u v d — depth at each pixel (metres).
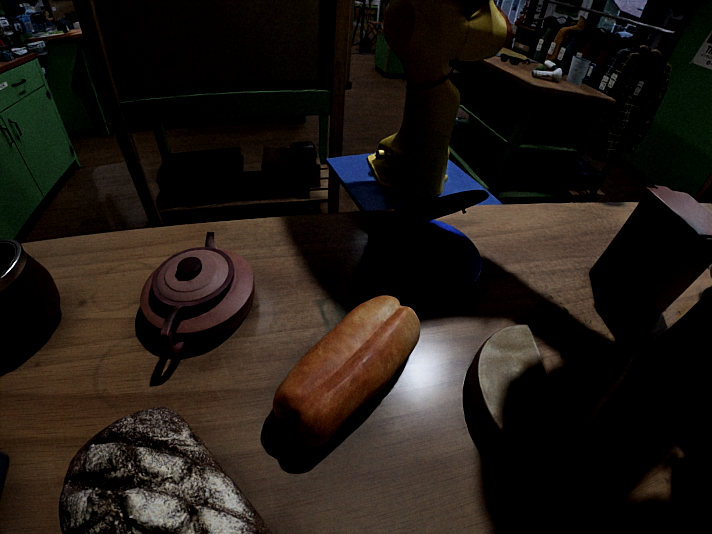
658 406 0.280
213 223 0.423
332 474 0.230
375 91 3.856
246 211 1.912
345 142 2.695
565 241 0.463
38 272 0.258
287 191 1.695
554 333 0.338
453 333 0.330
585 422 0.268
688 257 0.285
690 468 0.234
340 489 0.223
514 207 0.515
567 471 0.220
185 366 0.280
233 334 0.308
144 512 0.122
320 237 0.419
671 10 2.764
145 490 0.131
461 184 0.783
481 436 0.257
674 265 0.294
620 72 1.578
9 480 0.190
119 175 2.121
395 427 0.259
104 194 1.949
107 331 0.295
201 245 0.391
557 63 2.006
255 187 1.685
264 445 0.240
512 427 0.236
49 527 0.175
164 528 0.120
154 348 0.288
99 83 0.990
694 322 0.266
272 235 0.415
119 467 0.138
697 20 1.981
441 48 0.497
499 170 1.866
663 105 2.438
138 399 0.253
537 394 0.256
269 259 0.384
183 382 0.269
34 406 0.232
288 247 0.401
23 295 0.238
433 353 0.312
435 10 0.457
